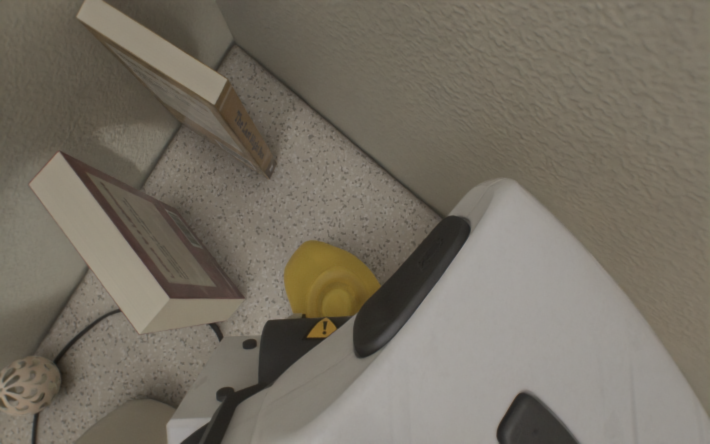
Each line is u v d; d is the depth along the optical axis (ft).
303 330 0.509
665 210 0.641
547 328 0.255
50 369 1.372
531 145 0.752
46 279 1.312
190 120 1.286
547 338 0.255
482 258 0.251
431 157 1.116
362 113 1.216
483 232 0.254
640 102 0.518
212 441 0.286
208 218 1.451
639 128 0.551
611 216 0.753
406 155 1.236
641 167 0.604
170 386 1.397
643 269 0.818
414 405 0.236
